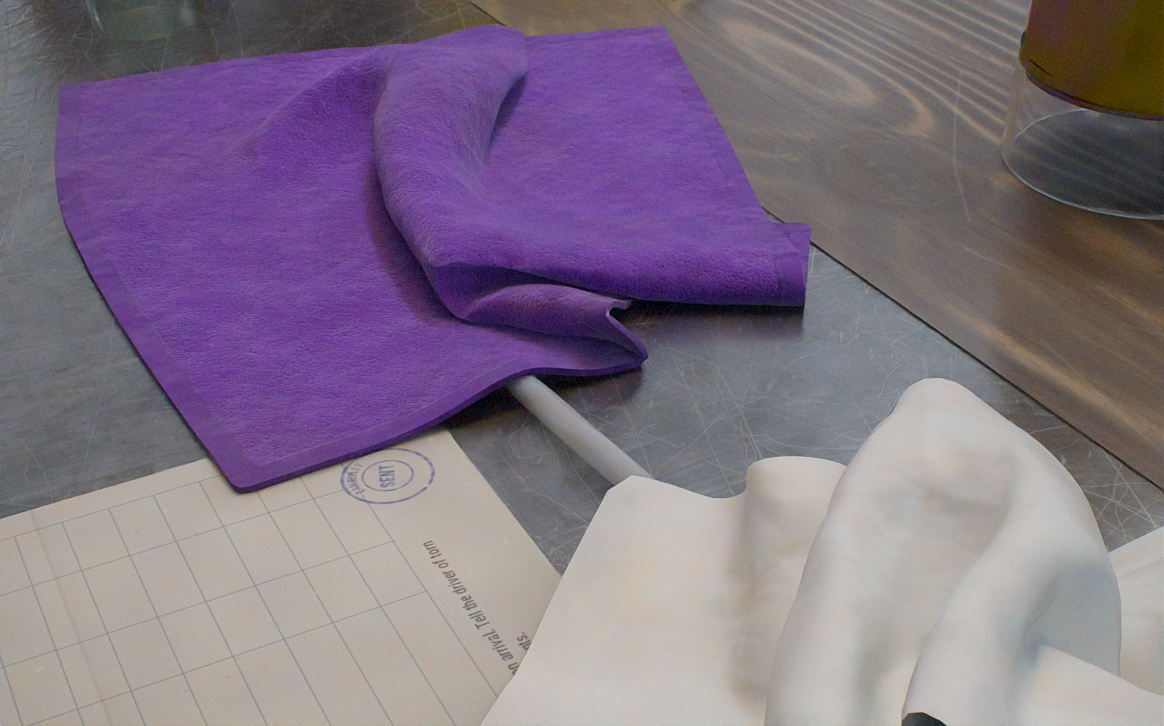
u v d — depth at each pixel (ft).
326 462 1.434
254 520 1.379
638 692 1.187
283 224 1.791
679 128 1.954
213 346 1.592
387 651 1.245
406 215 1.675
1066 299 1.628
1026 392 1.498
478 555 1.334
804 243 1.722
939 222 1.764
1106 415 1.466
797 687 1.017
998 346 1.562
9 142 1.997
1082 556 1.042
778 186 1.842
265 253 1.739
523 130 1.968
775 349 1.573
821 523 1.118
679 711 1.168
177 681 1.224
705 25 2.232
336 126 1.944
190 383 1.541
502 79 1.946
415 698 1.203
